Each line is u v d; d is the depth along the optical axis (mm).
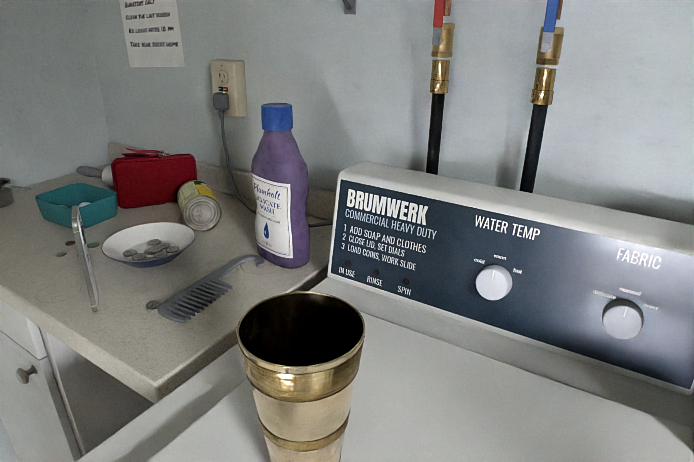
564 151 719
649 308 522
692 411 492
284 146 735
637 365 538
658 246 508
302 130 977
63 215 929
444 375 516
